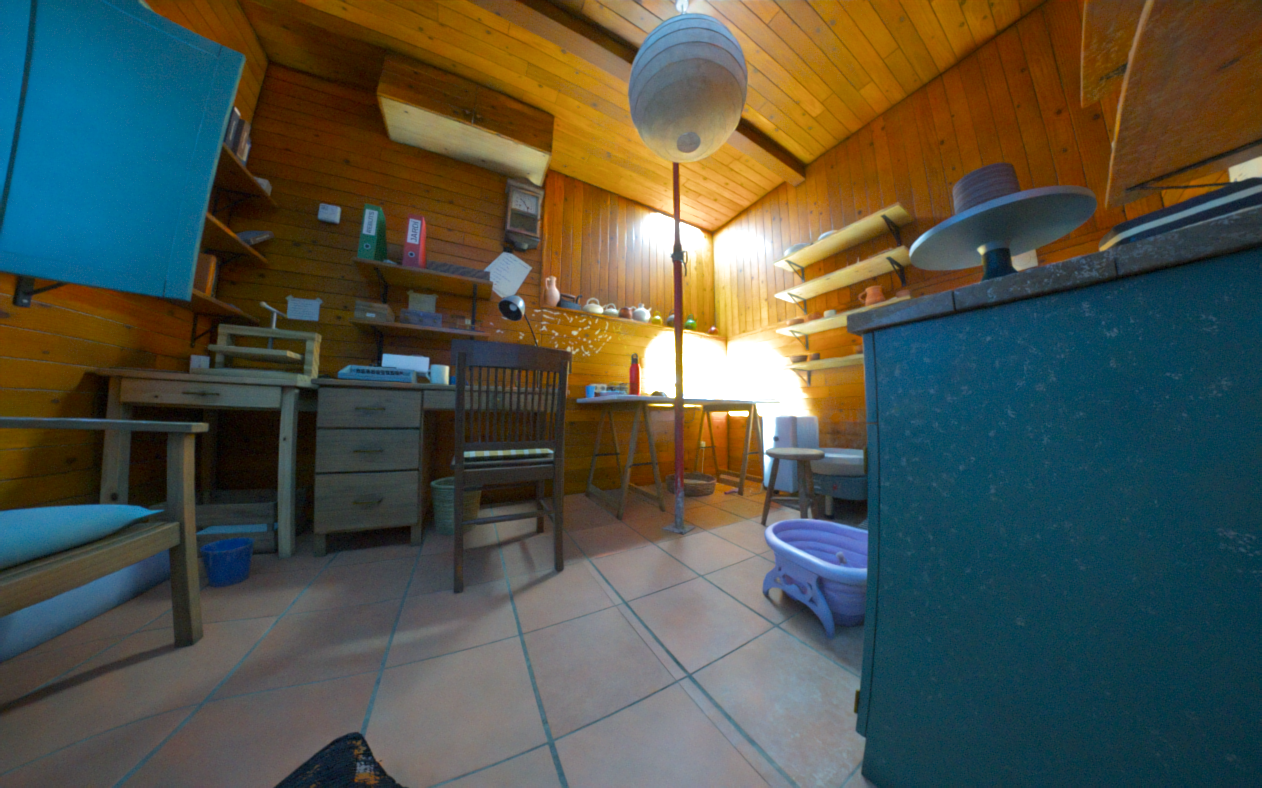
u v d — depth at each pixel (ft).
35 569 1.235
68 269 2.093
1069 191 0.964
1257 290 0.617
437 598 3.001
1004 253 1.258
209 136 2.671
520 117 6.103
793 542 3.685
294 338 3.989
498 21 4.640
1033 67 3.975
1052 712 0.825
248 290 4.631
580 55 4.962
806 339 7.747
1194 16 1.135
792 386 8.076
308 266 5.090
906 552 1.319
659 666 2.218
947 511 1.200
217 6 3.620
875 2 4.158
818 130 6.701
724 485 8.296
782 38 4.860
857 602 2.488
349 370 4.294
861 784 1.273
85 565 1.355
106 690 1.513
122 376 2.767
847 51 4.957
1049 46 3.803
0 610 1.142
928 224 5.467
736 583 3.410
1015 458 1.022
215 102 2.689
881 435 1.458
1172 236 0.689
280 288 4.868
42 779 1.190
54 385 2.391
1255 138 1.654
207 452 4.096
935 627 1.180
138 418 3.171
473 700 1.851
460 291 6.160
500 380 6.687
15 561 1.226
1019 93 4.155
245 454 4.494
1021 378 1.020
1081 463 0.861
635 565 3.874
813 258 7.393
